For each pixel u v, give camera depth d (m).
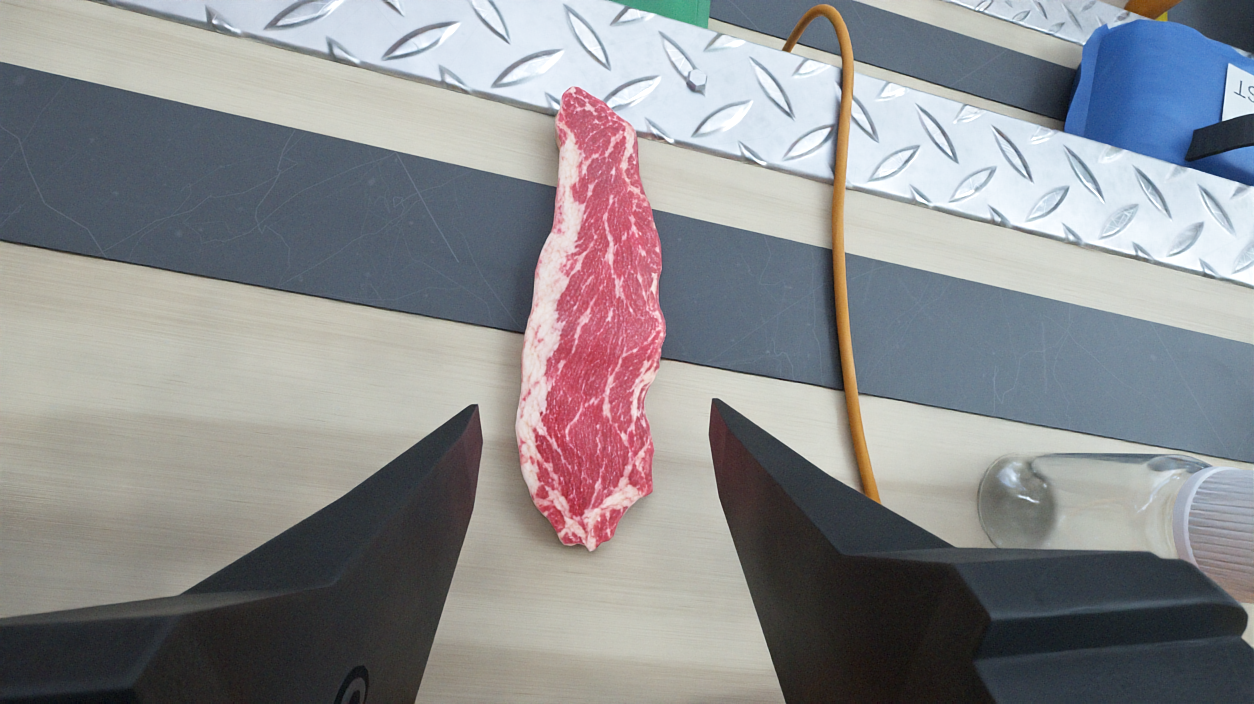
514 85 0.186
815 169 0.205
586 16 0.195
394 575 0.082
